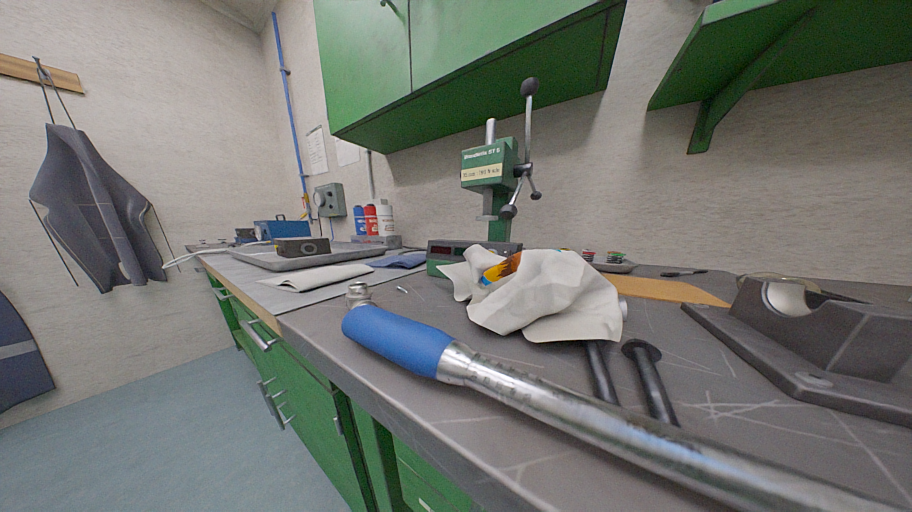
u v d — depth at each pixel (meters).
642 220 0.462
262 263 0.426
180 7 0.927
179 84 0.981
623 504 0.065
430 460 0.101
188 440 0.727
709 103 0.357
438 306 0.235
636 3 0.377
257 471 0.639
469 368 0.105
